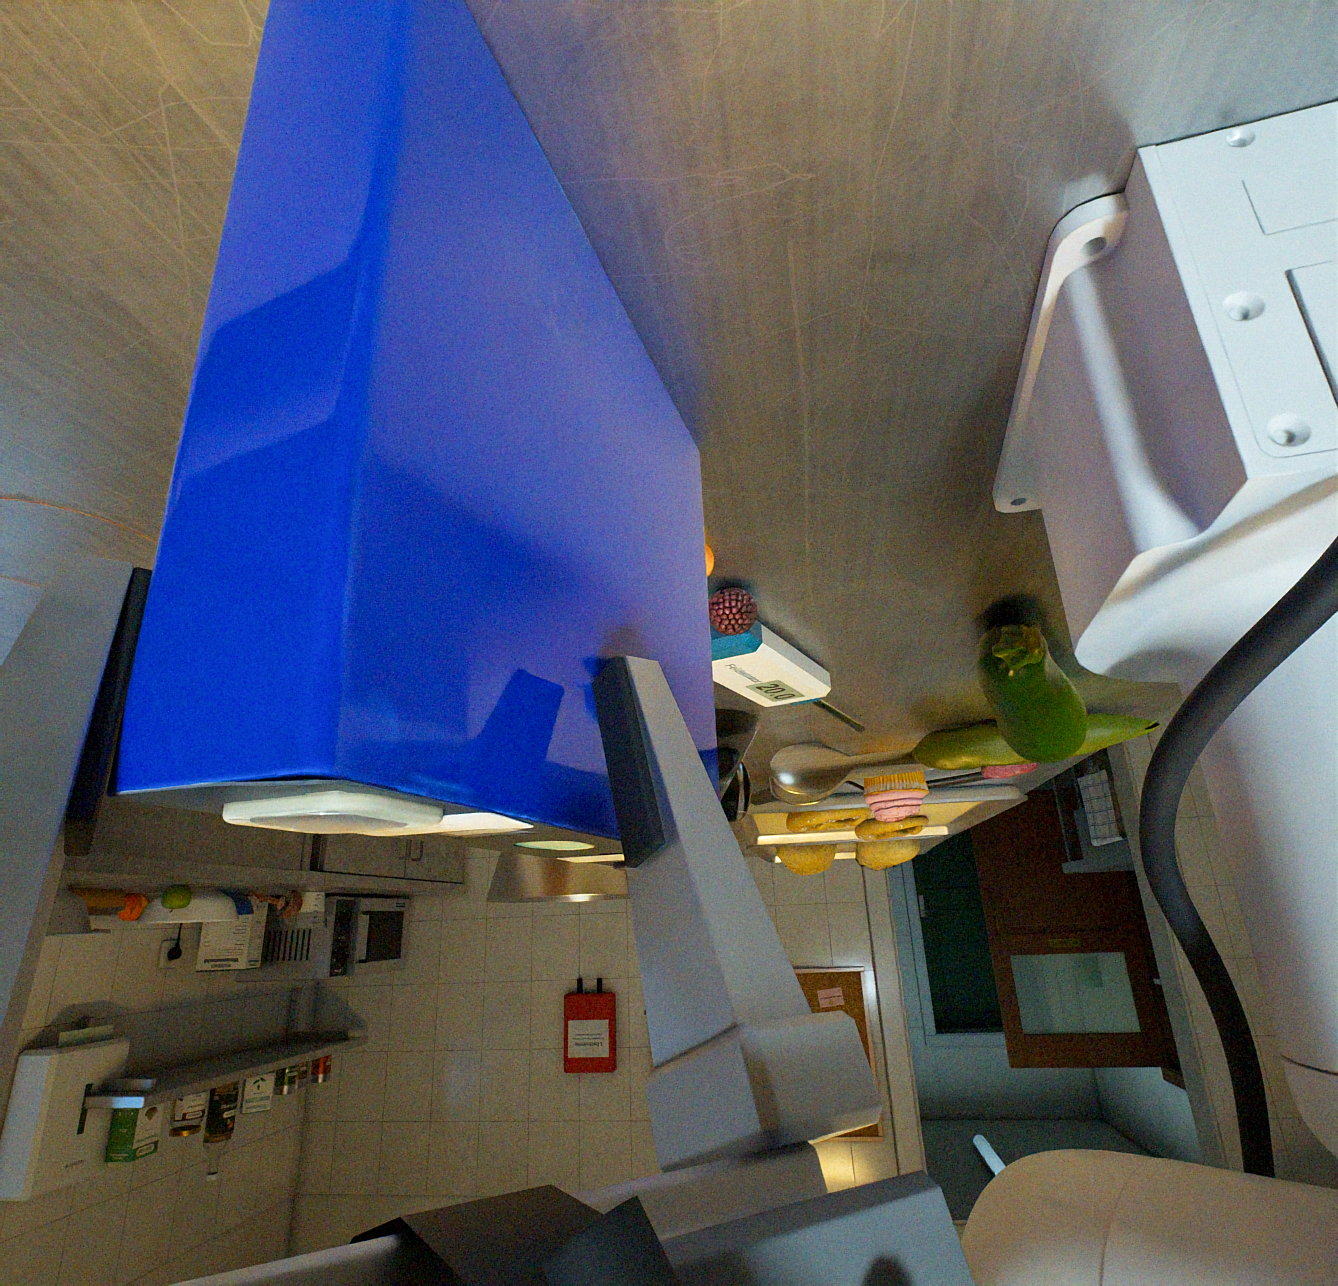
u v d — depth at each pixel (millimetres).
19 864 63
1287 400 129
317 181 97
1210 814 2912
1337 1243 157
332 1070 3148
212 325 95
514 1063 3039
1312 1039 156
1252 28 132
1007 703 412
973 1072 6471
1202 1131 2689
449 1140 2988
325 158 98
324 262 92
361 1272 58
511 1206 63
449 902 3294
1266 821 166
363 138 97
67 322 183
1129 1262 174
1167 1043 4942
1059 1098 6310
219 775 72
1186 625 184
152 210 156
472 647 97
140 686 79
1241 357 134
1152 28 131
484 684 99
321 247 93
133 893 2305
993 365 211
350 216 93
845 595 359
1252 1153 209
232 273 97
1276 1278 156
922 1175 72
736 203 160
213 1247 2613
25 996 67
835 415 229
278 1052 2737
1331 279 133
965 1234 211
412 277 96
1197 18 130
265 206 99
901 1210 68
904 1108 2756
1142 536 152
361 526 80
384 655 80
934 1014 6895
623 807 111
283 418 85
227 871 1944
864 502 278
